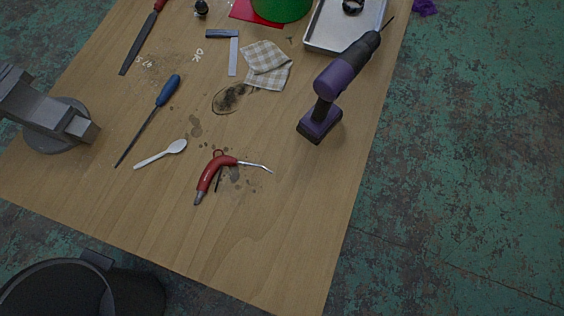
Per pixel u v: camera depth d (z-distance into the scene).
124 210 0.732
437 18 2.105
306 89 0.852
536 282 1.509
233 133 0.804
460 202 1.650
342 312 1.461
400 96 1.885
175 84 0.832
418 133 1.796
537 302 1.477
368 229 1.599
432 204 1.646
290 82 0.861
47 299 1.141
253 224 0.720
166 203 0.738
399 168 1.719
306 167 0.771
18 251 1.561
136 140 0.797
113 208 0.734
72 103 0.809
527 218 1.620
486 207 1.640
